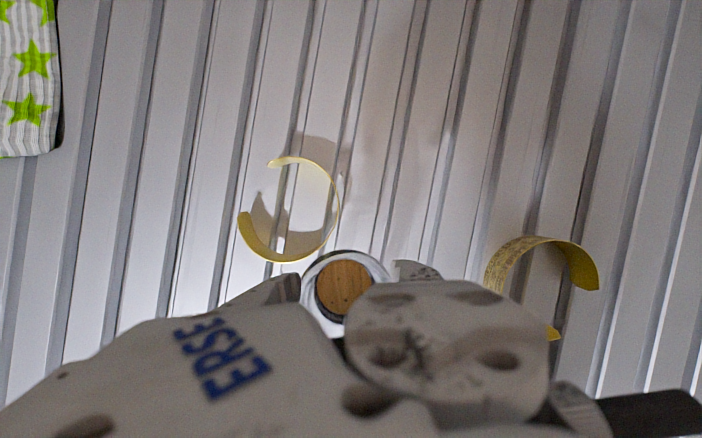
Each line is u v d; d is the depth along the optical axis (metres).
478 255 0.219
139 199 0.207
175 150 0.206
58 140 0.204
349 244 0.212
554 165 0.212
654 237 0.216
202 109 0.217
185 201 0.220
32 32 0.196
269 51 0.204
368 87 0.207
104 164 0.205
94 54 0.205
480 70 0.208
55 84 0.199
